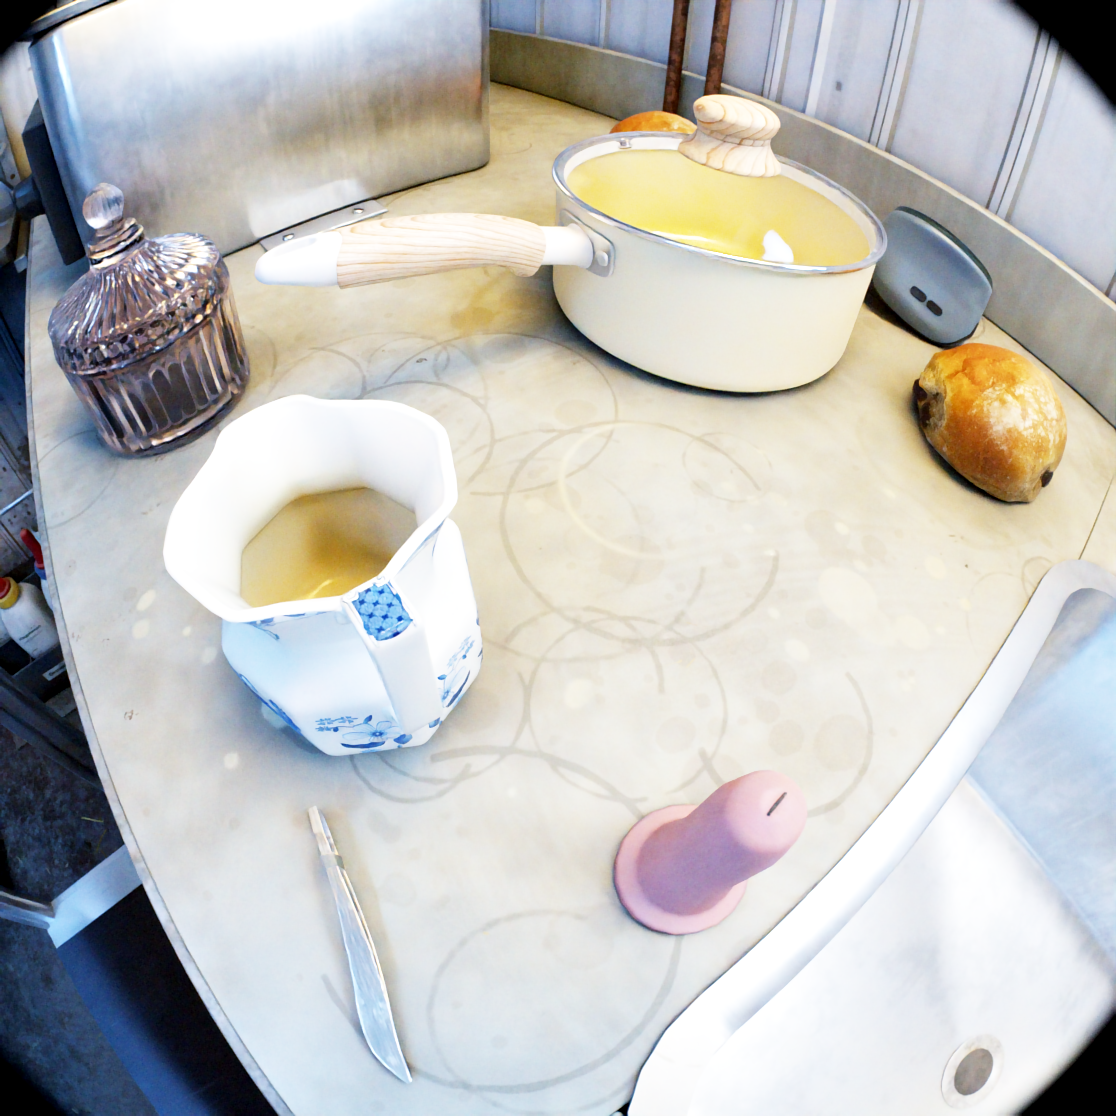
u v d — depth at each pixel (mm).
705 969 177
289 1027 160
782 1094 284
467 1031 165
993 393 274
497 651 244
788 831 121
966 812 391
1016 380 268
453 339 353
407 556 148
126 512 279
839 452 310
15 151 631
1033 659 238
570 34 603
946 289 350
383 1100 148
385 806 208
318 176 422
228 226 405
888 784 212
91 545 268
